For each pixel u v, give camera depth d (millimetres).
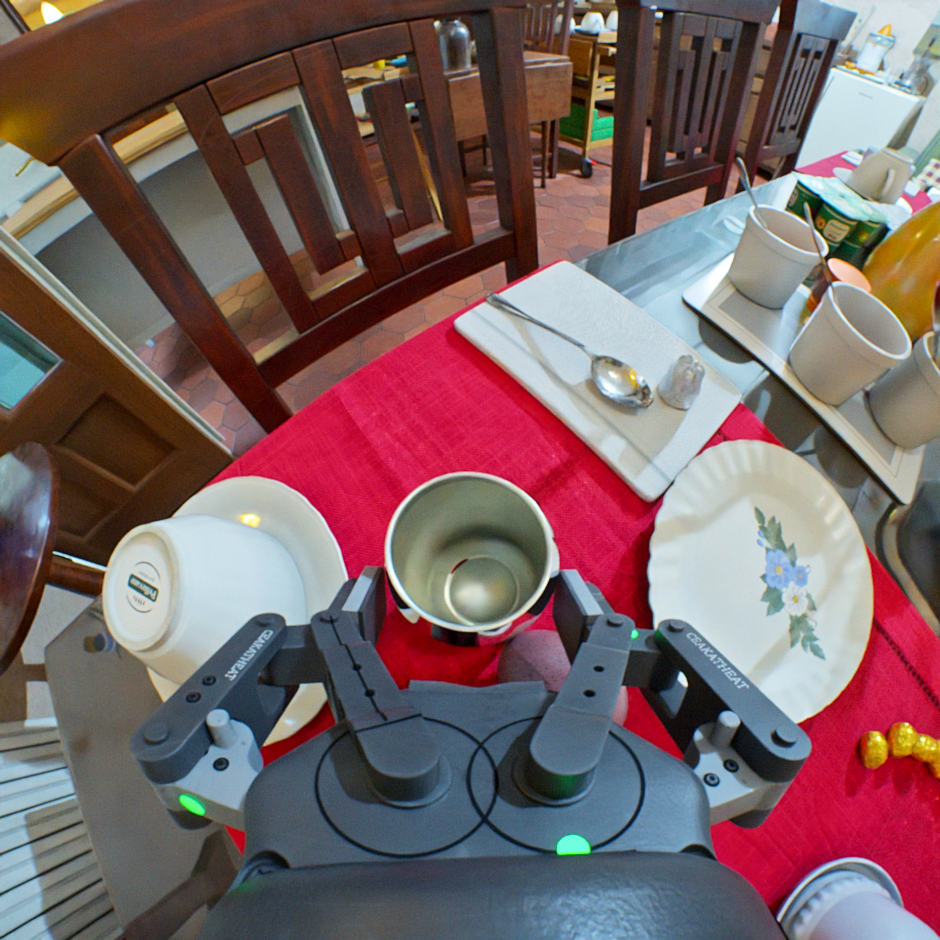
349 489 268
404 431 282
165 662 142
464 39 871
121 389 720
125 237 194
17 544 351
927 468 233
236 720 68
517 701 74
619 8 244
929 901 99
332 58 188
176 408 902
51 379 563
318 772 51
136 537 159
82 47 103
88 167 146
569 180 1811
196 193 957
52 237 620
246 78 170
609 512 246
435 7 186
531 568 228
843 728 161
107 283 1003
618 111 356
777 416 272
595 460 261
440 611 226
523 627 130
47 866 297
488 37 224
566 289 321
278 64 173
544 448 268
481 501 183
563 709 62
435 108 262
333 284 362
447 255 407
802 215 372
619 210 489
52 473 402
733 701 64
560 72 1101
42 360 1309
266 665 92
